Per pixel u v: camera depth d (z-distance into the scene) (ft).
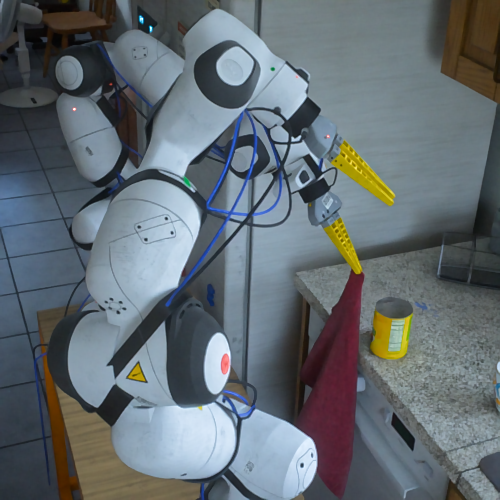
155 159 3.646
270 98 3.782
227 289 6.586
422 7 5.992
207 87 3.505
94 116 5.732
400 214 6.880
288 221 6.479
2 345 10.309
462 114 6.611
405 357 5.423
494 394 5.123
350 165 3.912
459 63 5.589
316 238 6.668
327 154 3.832
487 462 4.584
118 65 5.457
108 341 2.976
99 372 2.978
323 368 5.652
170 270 2.996
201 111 3.580
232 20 3.765
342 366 5.506
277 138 5.099
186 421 3.171
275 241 6.526
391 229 6.923
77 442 5.487
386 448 5.527
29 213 13.415
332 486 5.811
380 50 6.036
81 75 5.388
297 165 5.117
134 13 7.895
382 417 5.559
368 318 5.804
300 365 6.773
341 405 5.586
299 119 3.854
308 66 5.877
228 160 3.427
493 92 5.301
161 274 2.955
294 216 6.477
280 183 3.806
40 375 9.827
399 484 5.267
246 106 3.875
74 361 3.027
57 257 12.228
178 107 3.646
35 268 11.935
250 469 3.756
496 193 7.169
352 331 5.427
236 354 6.953
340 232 5.298
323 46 5.844
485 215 7.367
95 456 5.380
